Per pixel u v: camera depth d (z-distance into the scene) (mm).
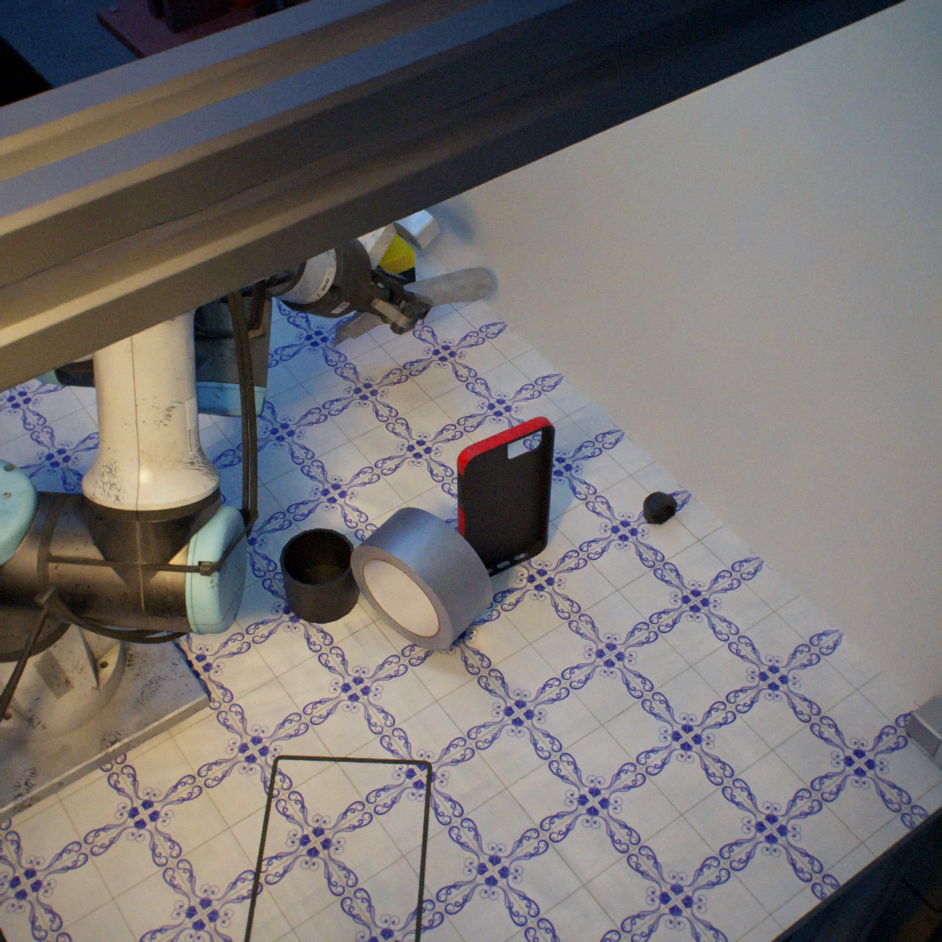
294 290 1033
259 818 941
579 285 1146
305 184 218
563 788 956
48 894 903
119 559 836
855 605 1014
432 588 961
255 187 213
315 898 901
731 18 254
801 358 934
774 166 868
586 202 1077
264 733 987
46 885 908
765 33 256
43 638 916
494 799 950
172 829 935
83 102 202
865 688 1012
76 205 187
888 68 751
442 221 1313
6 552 841
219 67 210
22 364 199
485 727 990
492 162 233
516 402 1222
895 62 744
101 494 826
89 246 193
